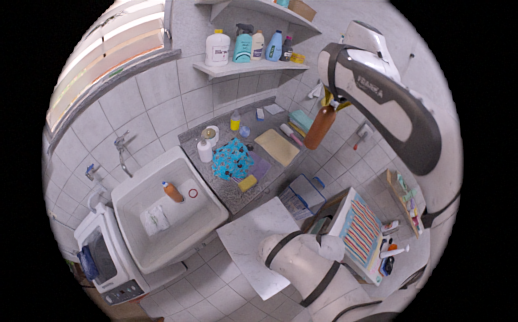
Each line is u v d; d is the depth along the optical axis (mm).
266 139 920
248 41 436
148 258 449
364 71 83
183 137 770
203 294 847
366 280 569
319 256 205
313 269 182
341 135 918
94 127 265
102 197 453
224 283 976
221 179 710
